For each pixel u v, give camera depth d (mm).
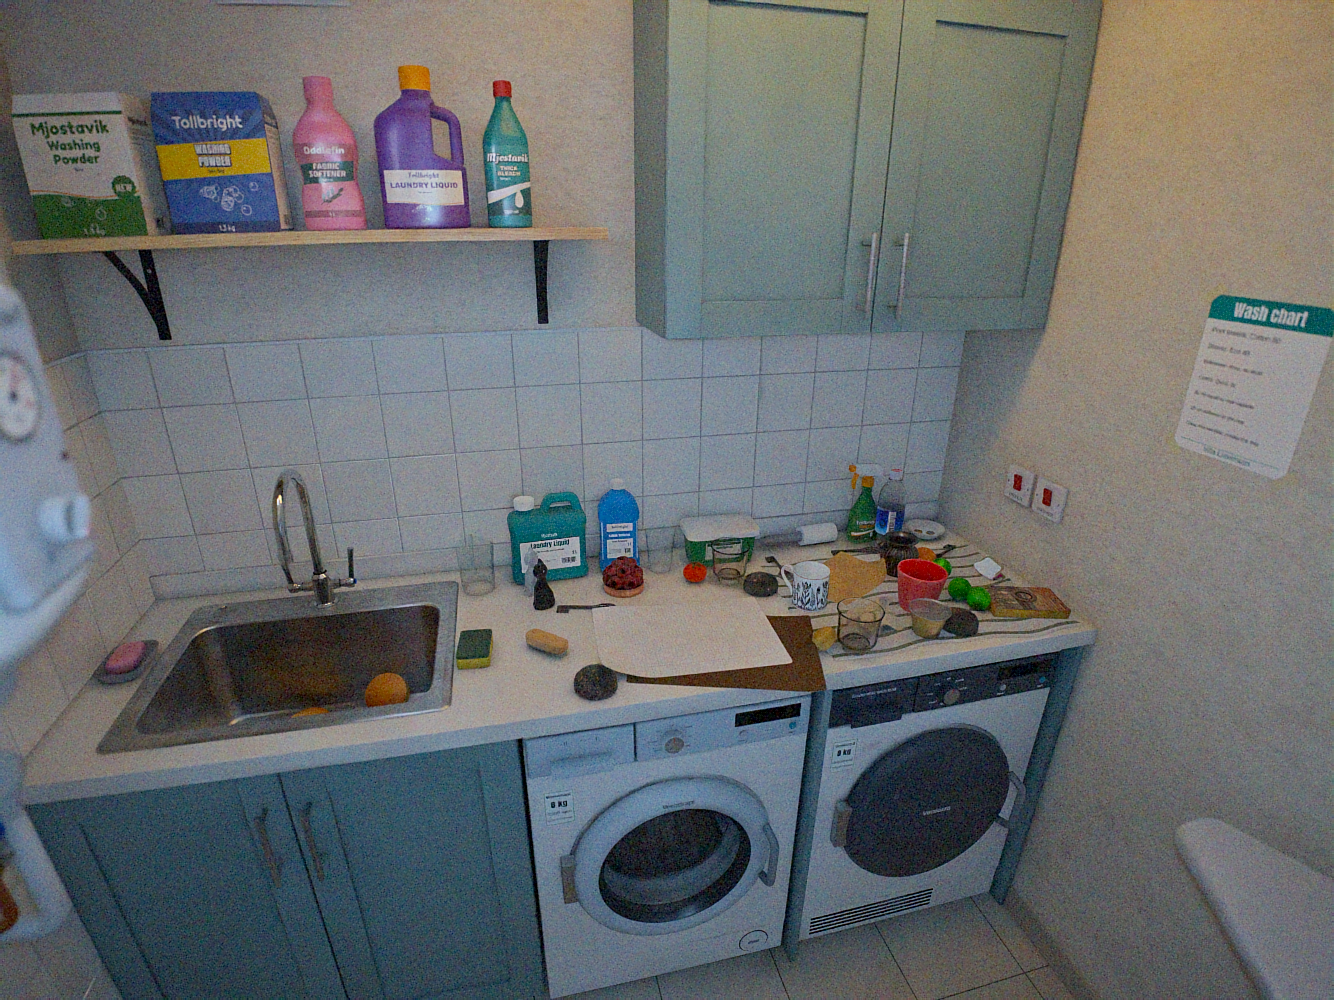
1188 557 1246
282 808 1173
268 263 1390
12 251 1167
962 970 1658
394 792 1225
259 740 1138
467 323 1528
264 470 1530
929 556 1682
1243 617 1151
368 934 1340
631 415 1685
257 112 1164
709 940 1637
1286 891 900
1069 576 1536
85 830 1110
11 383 497
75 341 1346
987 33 1269
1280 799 1102
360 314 1469
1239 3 1049
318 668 1549
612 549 1676
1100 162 1351
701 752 1395
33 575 507
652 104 1286
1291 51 985
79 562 568
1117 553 1403
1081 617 1504
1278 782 1105
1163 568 1300
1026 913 1735
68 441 1283
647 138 1347
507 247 1488
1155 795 1347
